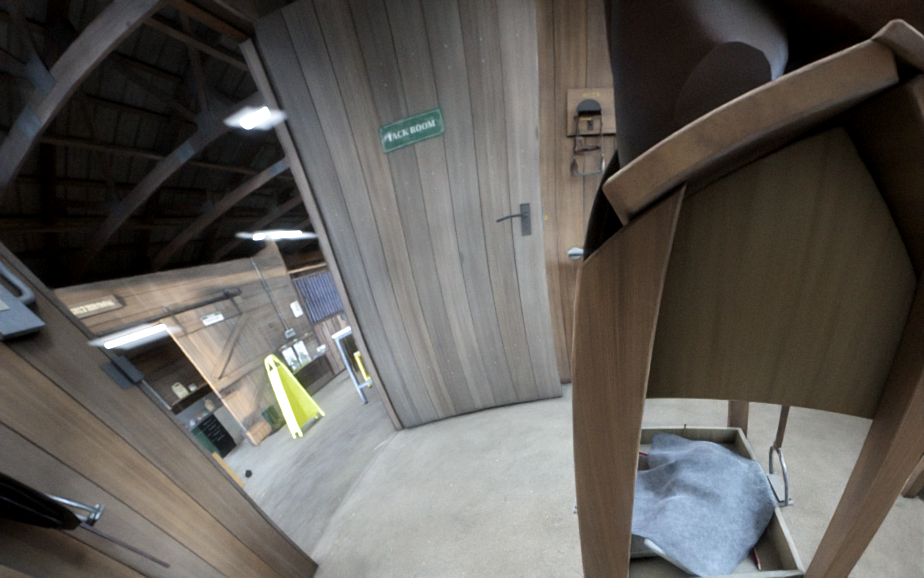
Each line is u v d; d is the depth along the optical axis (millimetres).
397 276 582
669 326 156
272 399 1383
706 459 585
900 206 78
